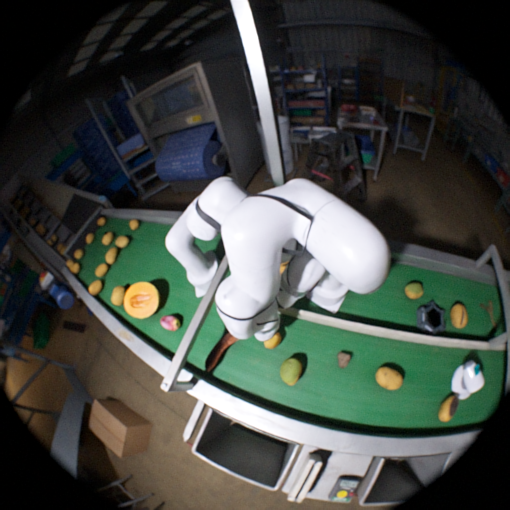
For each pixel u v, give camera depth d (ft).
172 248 1.651
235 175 6.976
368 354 1.479
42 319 5.754
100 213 4.552
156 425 3.324
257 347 1.782
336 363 1.518
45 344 5.348
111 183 8.980
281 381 1.537
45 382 4.112
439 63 6.719
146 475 2.314
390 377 1.182
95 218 4.425
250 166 7.815
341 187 5.200
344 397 1.310
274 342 1.646
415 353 1.321
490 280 1.272
